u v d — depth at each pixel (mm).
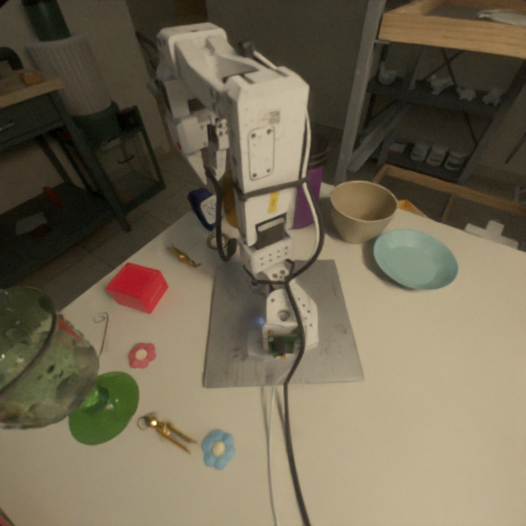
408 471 253
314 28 2134
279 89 169
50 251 1429
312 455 263
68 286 1515
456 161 1930
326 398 295
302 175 229
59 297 1468
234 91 164
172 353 331
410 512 235
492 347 329
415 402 291
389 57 1991
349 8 1935
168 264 423
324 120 2578
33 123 1149
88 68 1418
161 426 271
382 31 424
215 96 186
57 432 278
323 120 2583
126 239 1751
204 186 2115
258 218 244
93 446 270
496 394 295
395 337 339
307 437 272
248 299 369
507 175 2046
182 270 415
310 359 314
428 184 940
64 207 1658
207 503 241
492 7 604
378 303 371
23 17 1362
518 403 288
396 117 784
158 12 3122
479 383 302
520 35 347
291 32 2243
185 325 355
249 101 163
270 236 271
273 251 282
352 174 2187
